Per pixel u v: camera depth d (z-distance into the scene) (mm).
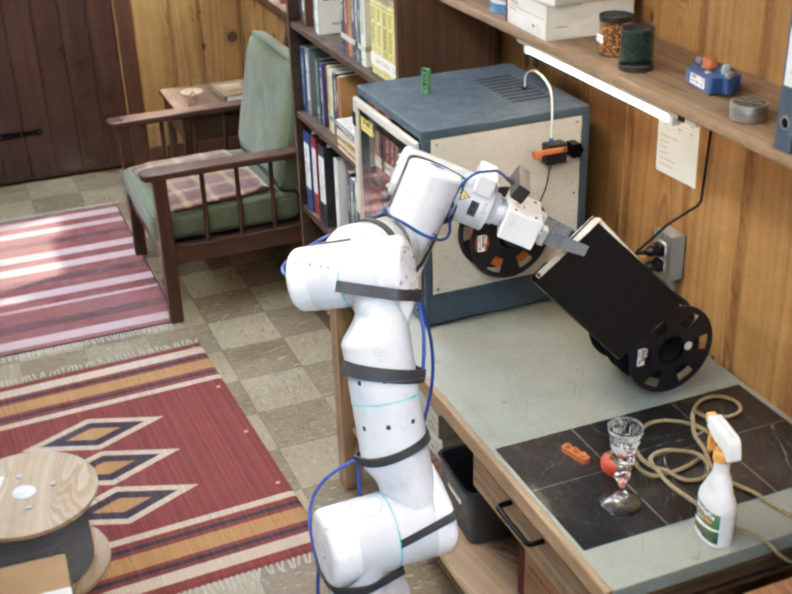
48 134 5693
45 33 5487
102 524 3305
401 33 3061
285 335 4284
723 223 2433
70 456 3176
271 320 4393
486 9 2758
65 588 2373
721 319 2509
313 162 4088
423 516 1722
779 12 2145
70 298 4593
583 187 2717
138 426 3755
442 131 2510
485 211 2139
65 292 4642
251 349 4198
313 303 1728
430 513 1726
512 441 2297
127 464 3566
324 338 4256
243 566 3126
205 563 3141
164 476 3505
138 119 4667
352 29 3458
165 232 4214
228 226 4359
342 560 1676
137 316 4440
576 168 2689
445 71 3158
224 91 5062
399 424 1698
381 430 1699
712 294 2521
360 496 1792
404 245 1705
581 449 2262
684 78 2214
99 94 5706
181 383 3989
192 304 4530
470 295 2723
